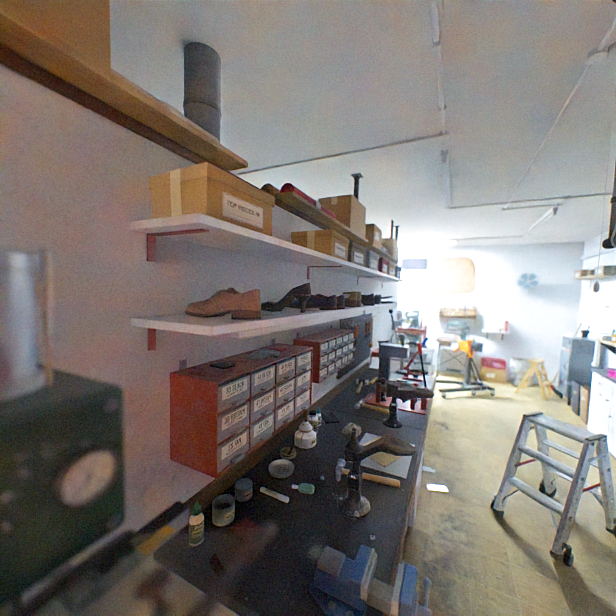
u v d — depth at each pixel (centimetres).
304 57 130.5
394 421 175.5
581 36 116.0
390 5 105.8
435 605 156.2
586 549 194.1
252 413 98.8
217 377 87.0
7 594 27.6
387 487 119.7
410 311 626.2
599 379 334.9
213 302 84.9
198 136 84.0
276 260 141.9
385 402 210.1
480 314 600.6
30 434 28.5
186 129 80.4
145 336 83.1
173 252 89.8
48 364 34.7
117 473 34.7
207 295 103.3
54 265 63.3
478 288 600.0
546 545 196.3
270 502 109.2
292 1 105.4
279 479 122.0
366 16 110.3
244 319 81.2
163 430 90.2
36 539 29.3
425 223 426.2
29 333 34.0
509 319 578.8
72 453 31.8
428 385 256.5
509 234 483.5
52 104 61.5
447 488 251.3
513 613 153.4
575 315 533.7
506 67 132.7
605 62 128.3
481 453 309.1
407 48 124.1
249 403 97.6
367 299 202.0
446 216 385.2
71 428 31.5
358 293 176.5
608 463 198.0
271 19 112.7
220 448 85.6
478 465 286.9
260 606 73.2
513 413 418.4
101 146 70.3
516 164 229.0
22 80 57.1
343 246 156.1
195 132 82.8
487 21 110.8
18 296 32.4
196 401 86.0
